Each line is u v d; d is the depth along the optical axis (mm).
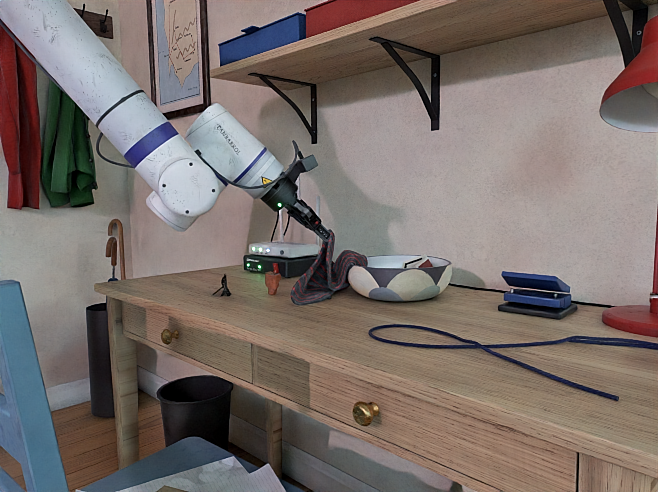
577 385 603
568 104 1066
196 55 2035
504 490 601
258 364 930
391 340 788
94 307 2400
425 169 1325
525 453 579
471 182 1236
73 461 1937
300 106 1643
